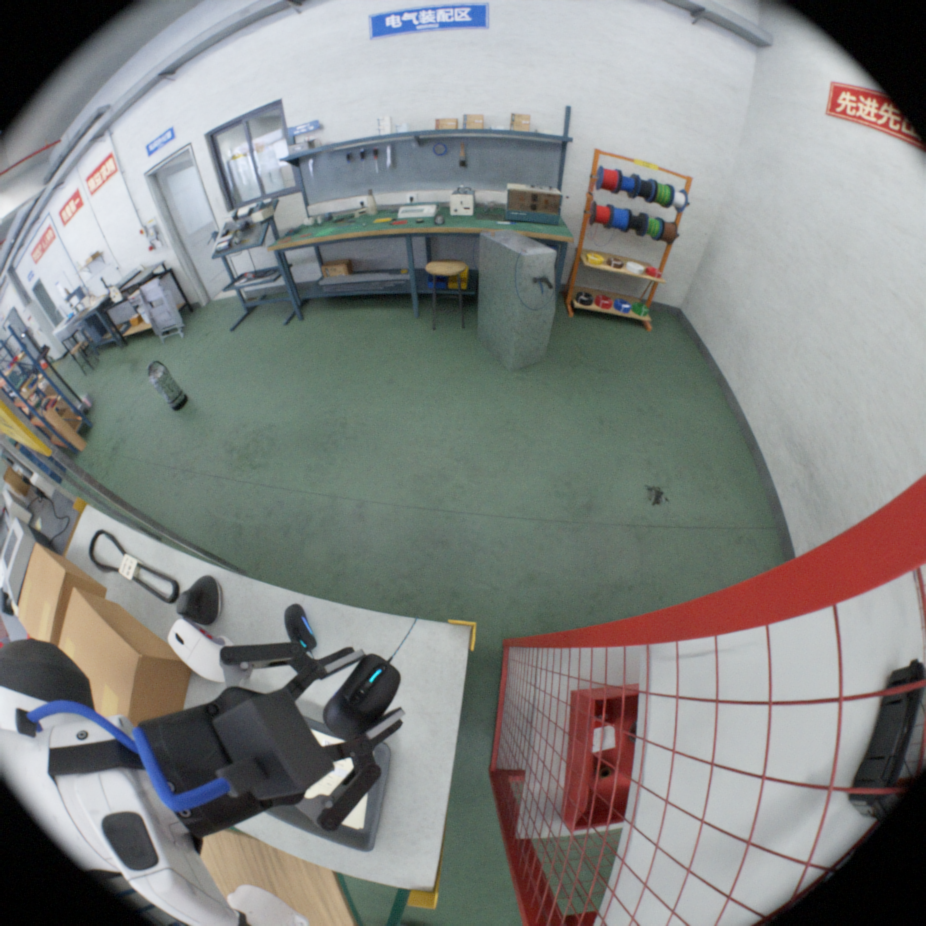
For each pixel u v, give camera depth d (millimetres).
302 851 191
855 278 610
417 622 433
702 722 180
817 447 1074
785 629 213
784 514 1306
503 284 1686
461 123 1586
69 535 477
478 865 572
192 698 321
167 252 2378
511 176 1922
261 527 1465
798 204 822
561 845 609
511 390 1989
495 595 1294
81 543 450
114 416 2049
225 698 119
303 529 1467
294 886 149
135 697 217
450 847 636
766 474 1511
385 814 256
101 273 2331
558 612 1239
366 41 929
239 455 1732
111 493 224
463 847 636
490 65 1137
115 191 1419
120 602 392
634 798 154
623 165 1648
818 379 1045
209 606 400
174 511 1495
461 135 1675
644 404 1930
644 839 115
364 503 1552
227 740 75
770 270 1293
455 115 1530
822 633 193
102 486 211
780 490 1368
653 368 2155
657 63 793
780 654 198
